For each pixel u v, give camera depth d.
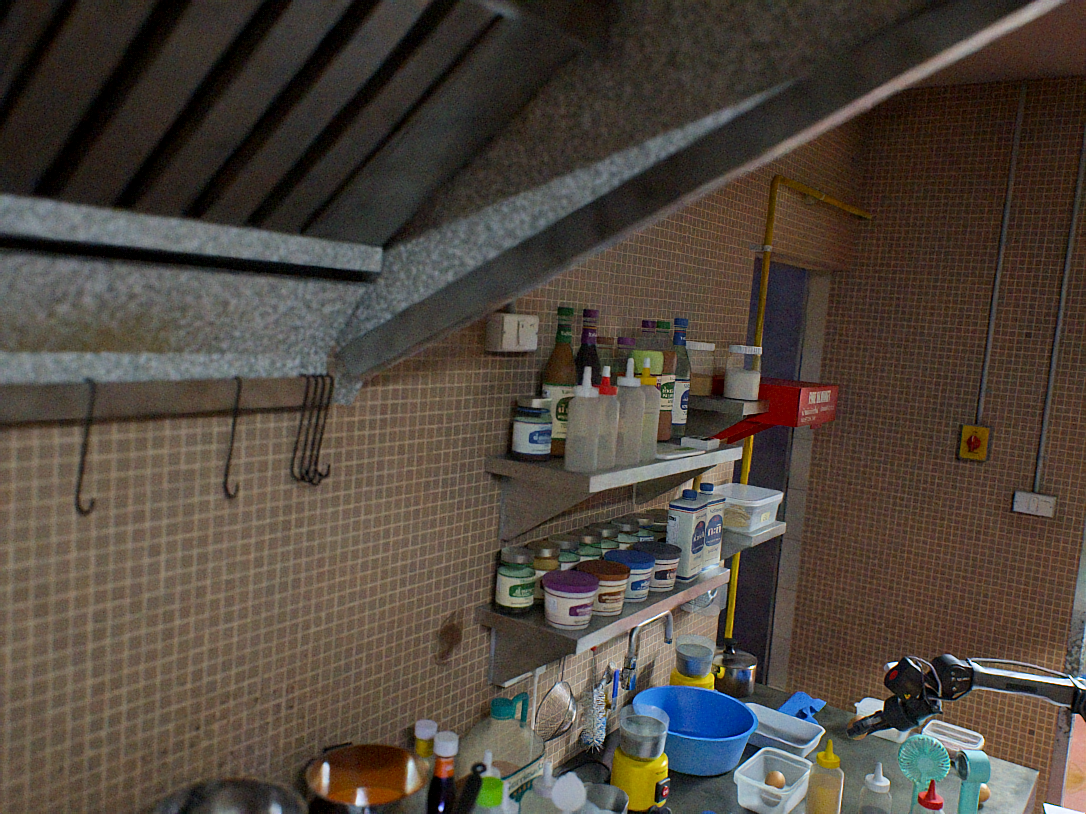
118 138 0.917
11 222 0.923
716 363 2.595
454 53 1.030
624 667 2.266
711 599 2.477
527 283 1.192
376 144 1.134
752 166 1.031
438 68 1.041
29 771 1.127
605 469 1.735
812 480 3.588
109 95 0.908
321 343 1.385
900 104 3.342
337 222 1.230
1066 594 3.114
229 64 0.920
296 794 1.285
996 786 2.229
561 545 1.913
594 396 1.677
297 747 1.479
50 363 1.076
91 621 1.167
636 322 2.197
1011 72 3.042
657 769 1.967
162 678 1.261
